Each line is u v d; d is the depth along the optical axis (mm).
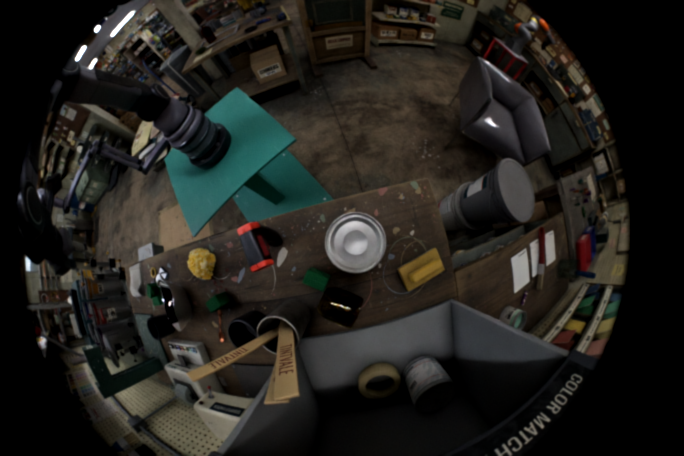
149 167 450
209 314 459
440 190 1267
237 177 584
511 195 507
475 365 236
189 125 414
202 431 240
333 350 394
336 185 1376
